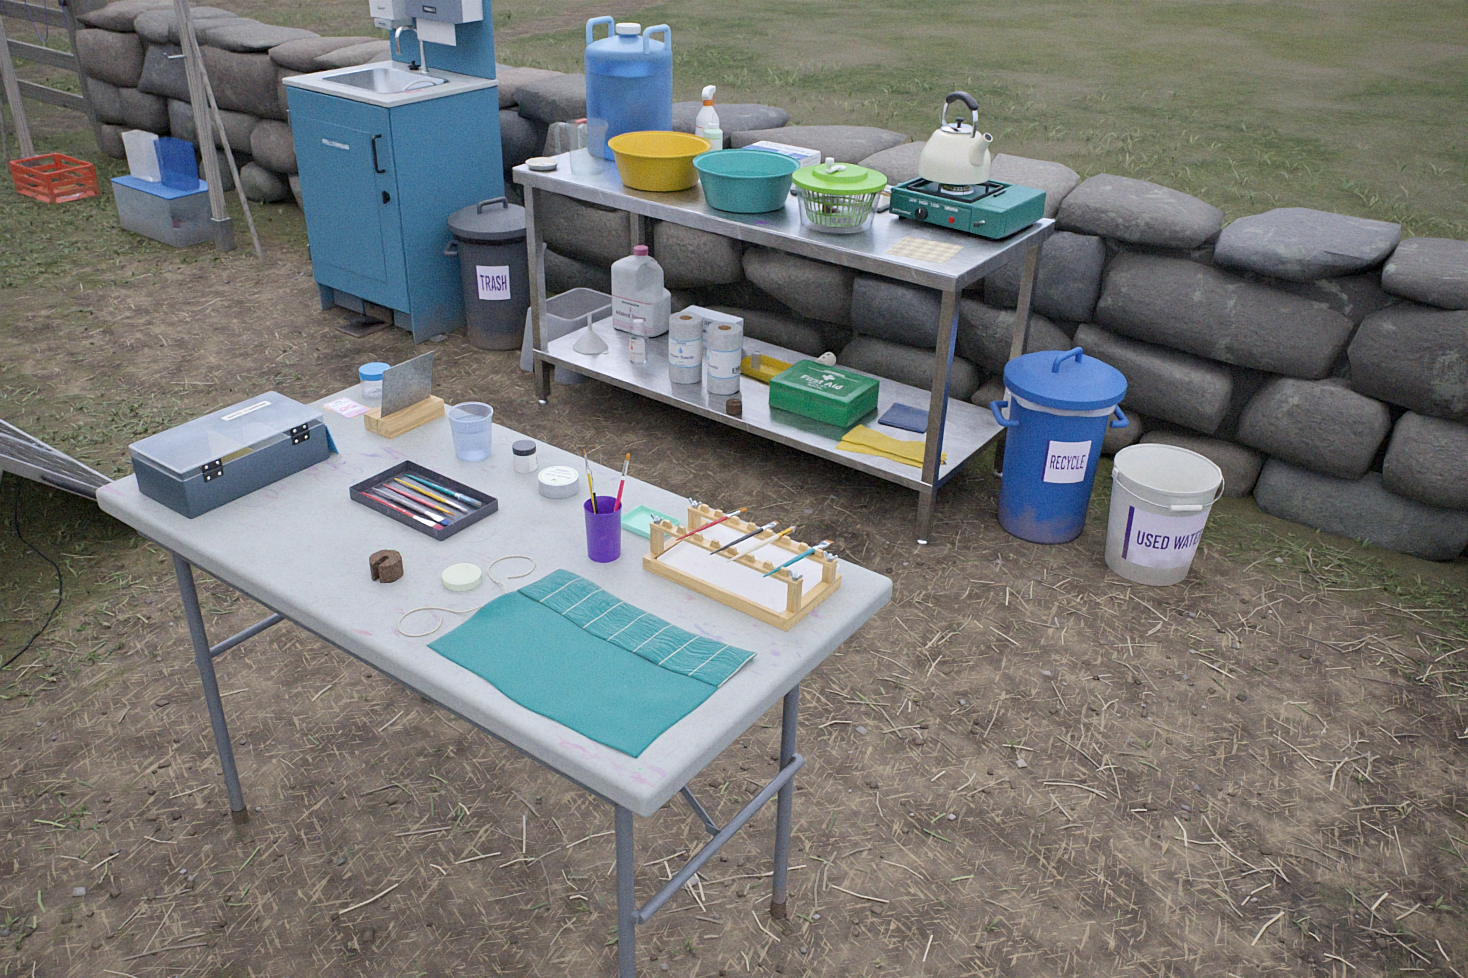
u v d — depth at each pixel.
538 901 2.272
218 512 2.024
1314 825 2.500
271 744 2.624
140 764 2.559
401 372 2.252
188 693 2.763
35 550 3.251
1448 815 2.536
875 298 4.131
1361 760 2.677
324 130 4.342
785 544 1.876
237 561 1.898
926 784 2.573
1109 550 3.314
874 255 3.087
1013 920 2.264
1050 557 3.369
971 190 3.348
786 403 3.659
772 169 3.523
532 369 4.345
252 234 5.233
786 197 3.421
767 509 3.555
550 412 4.073
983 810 2.511
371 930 2.199
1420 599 3.239
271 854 2.354
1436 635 3.097
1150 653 2.997
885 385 3.853
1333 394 3.369
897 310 4.097
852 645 2.991
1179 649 3.014
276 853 2.356
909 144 4.230
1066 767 2.631
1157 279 3.567
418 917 2.232
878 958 2.176
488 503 2.064
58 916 2.211
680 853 2.381
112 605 3.050
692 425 4.018
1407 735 2.755
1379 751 2.704
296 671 2.843
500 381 4.277
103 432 3.837
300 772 2.552
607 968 2.146
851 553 3.359
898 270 3.060
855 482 3.711
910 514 3.553
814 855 2.391
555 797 2.509
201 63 4.988
